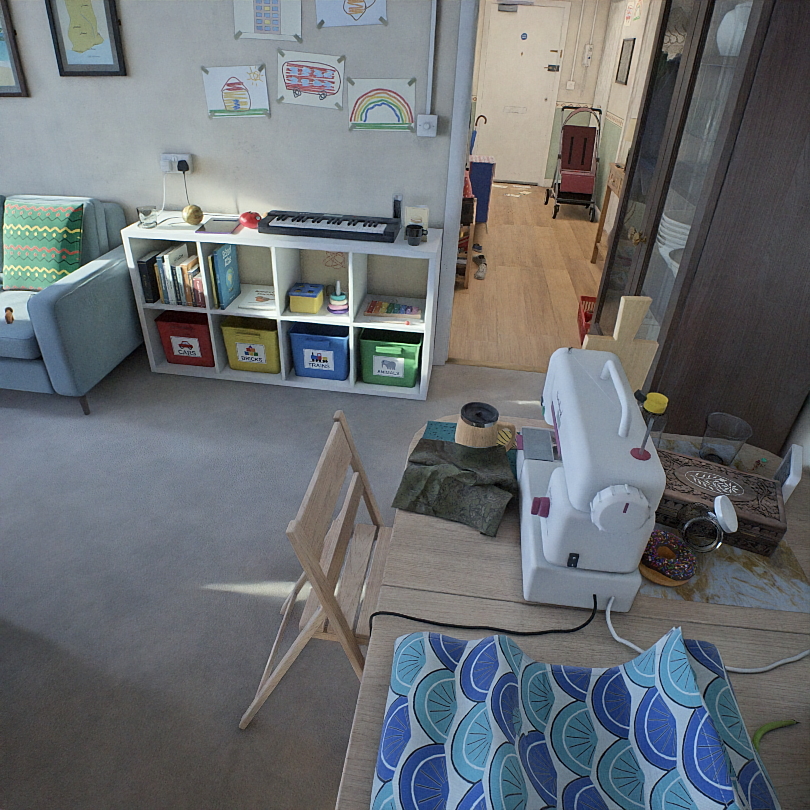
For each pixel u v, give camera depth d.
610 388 0.928
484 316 3.692
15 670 1.531
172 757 1.368
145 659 1.589
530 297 4.004
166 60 2.460
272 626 1.705
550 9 6.193
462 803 0.597
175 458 2.356
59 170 2.802
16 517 2.027
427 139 2.509
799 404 1.276
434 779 0.627
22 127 2.702
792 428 1.333
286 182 2.696
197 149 2.662
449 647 0.787
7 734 1.382
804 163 1.008
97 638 1.635
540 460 1.083
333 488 1.205
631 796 0.619
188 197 2.798
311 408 2.711
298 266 2.870
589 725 0.720
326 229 2.526
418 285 2.894
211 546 1.962
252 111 2.535
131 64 2.486
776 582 0.954
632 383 1.163
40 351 2.391
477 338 3.415
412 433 2.573
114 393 2.755
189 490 2.196
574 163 5.970
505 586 0.935
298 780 1.341
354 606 1.250
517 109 6.805
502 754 0.626
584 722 0.724
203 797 1.295
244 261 2.948
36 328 2.281
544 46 6.404
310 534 1.062
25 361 2.427
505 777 0.600
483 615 0.886
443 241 2.737
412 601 0.903
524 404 2.815
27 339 2.333
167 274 2.648
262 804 1.291
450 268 2.812
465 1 2.189
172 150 2.679
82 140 2.704
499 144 7.060
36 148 2.752
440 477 1.116
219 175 2.718
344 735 1.439
